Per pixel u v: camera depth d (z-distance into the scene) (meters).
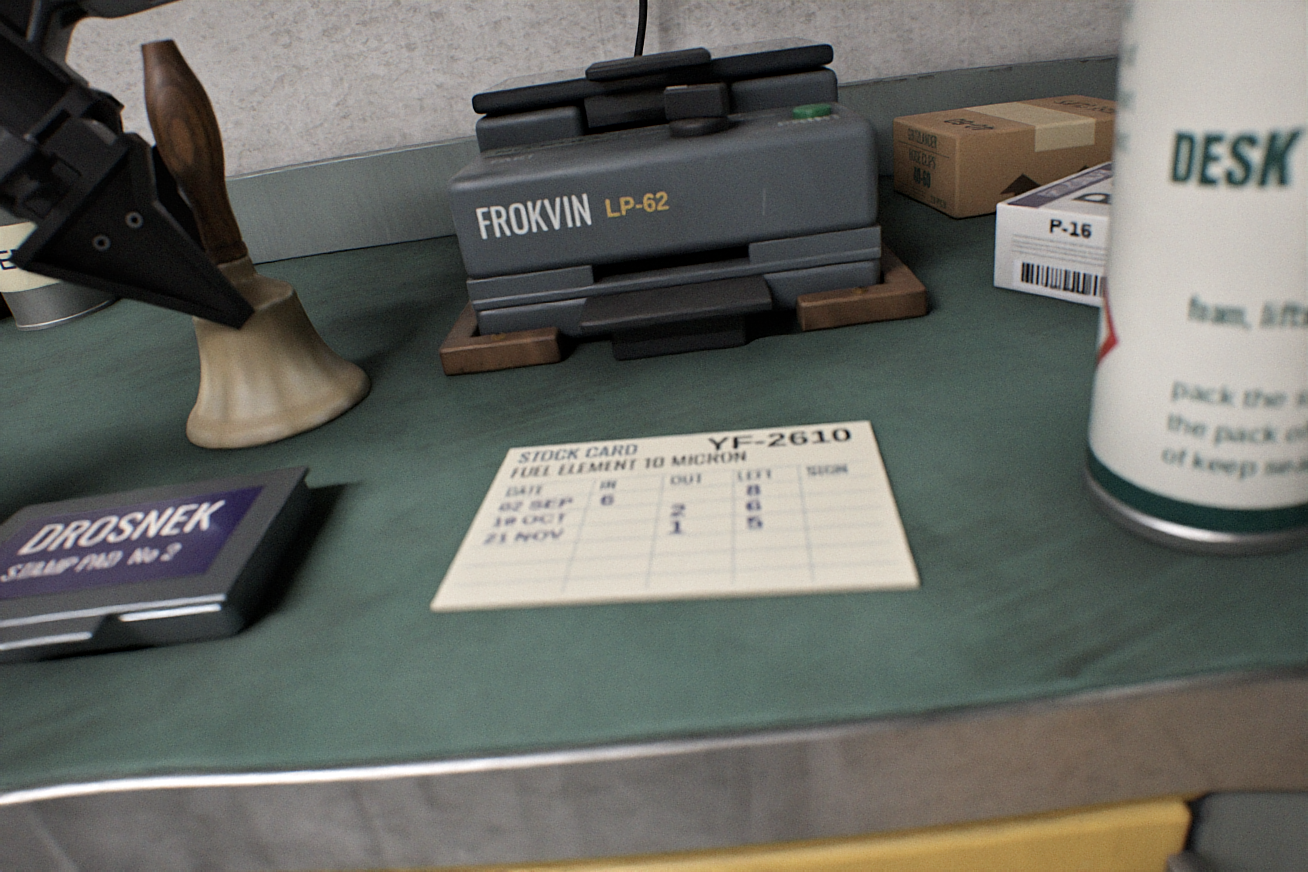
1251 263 0.173
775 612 0.211
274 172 0.635
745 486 0.264
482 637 0.218
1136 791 0.186
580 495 0.273
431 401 0.365
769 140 0.355
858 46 0.616
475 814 0.189
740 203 0.366
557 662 0.206
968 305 0.379
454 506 0.281
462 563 0.247
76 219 0.296
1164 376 0.196
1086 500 0.235
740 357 0.362
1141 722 0.175
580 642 0.211
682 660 0.201
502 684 0.202
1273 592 0.191
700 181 0.362
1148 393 0.202
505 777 0.183
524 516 0.266
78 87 0.294
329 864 0.199
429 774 0.183
